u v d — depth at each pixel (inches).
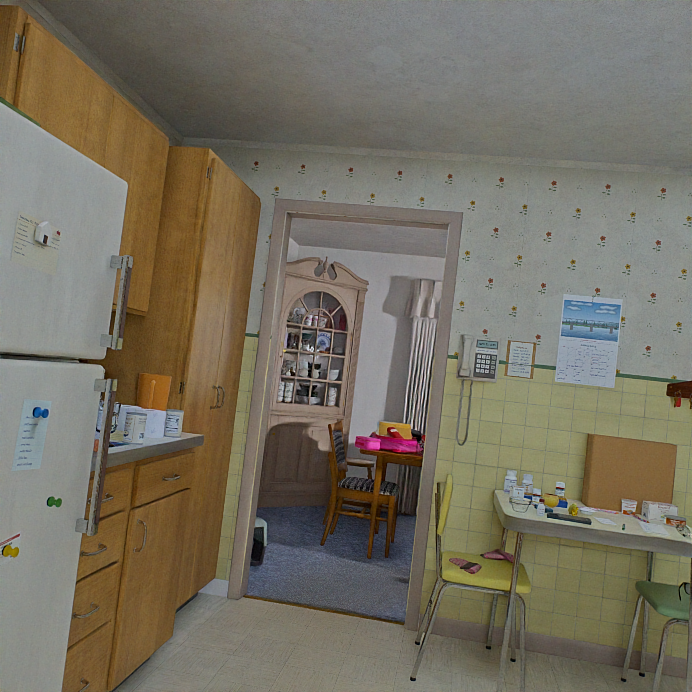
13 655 57.70
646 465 119.79
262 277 141.06
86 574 76.49
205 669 104.93
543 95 105.36
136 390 110.02
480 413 132.40
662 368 127.73
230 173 119.16
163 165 108.75
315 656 114.39
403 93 110.58
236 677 103.46
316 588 150.11
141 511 88.96
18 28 72.96
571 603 127.60
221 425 128.93
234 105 124.25
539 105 109.15
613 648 125.73
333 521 201.73
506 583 108.39
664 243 129.07
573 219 131.97
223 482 133.82
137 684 97.74
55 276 57.81
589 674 120.19
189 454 103.69
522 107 110.66
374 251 252.07
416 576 131.90
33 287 55.00
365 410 249.75
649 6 78.88
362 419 249.72
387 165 138.40
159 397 103.19
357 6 86.12
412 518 239.49
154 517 93.28
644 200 130.13
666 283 128.56
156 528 94.35
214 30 96.76
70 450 63.07
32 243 54.20
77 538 66.01
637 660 124.80
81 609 76.23
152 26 97.71
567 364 130.20
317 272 255.83
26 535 57.70
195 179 110.70
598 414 128.95
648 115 108.17
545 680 115.47
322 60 102.19
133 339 110.65
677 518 111.47
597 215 131.32
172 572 101.96
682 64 91.13
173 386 109.08
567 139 122.03
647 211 129.92
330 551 182.60
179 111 130.56
